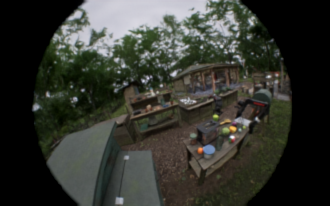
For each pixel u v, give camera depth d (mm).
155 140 2076
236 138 582
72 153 333
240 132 632
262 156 494
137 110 2218
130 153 651
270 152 411
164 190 748
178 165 1161
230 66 5441
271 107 1154
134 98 2356
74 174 187
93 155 350
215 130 678
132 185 337
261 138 766
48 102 1499
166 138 2054
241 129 658
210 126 755
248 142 881
